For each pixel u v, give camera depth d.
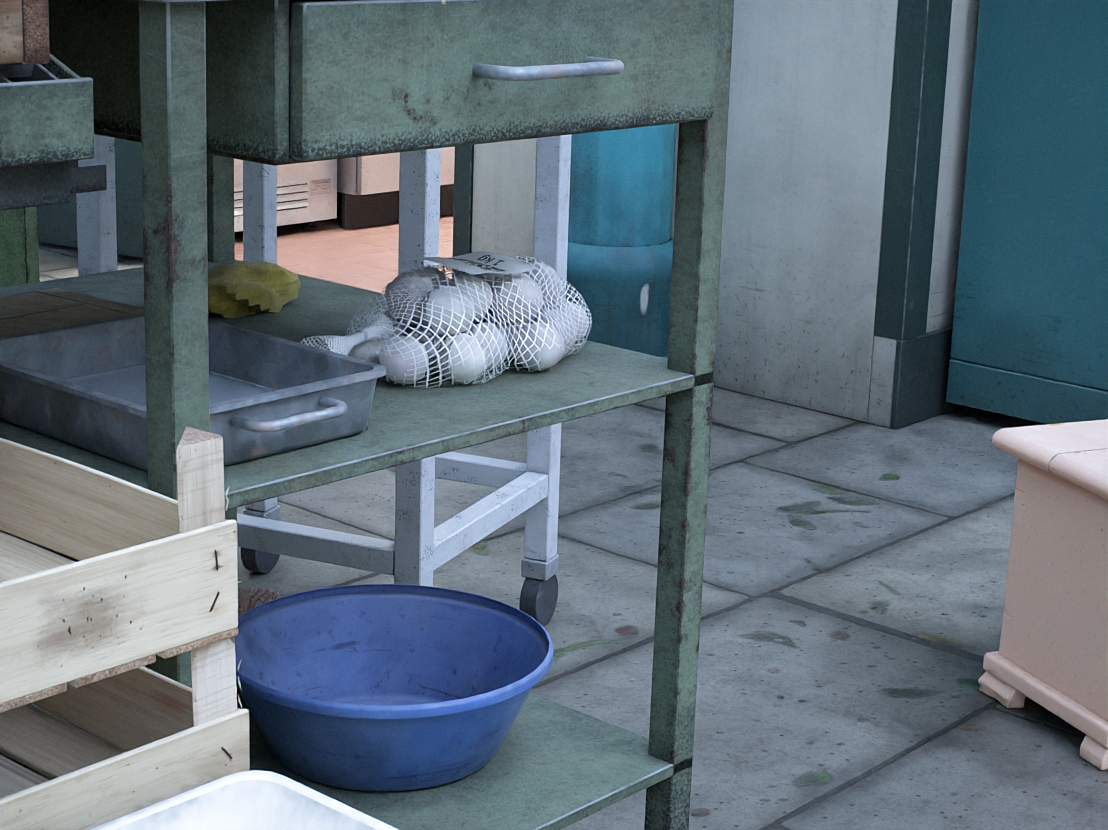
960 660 2.446
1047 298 3.400
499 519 2.329
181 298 1.258
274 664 1.836
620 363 1.714
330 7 1.289
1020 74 3.361
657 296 3.624
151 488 1.302
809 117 3.499
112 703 1.256
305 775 1.711
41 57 1.203
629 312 3.602
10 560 1.246
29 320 1.700
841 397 3.556
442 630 1.895
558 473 2.476
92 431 1.384
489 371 1.670
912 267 3.426
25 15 1.189
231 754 1.165
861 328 3.502
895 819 2.018
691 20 1.569
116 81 1.398
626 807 2.027
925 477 3.212
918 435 3.461
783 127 3.540
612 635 2.492
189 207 1.248
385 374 1.458
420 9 1.349
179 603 1.110
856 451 3.349
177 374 1.268
